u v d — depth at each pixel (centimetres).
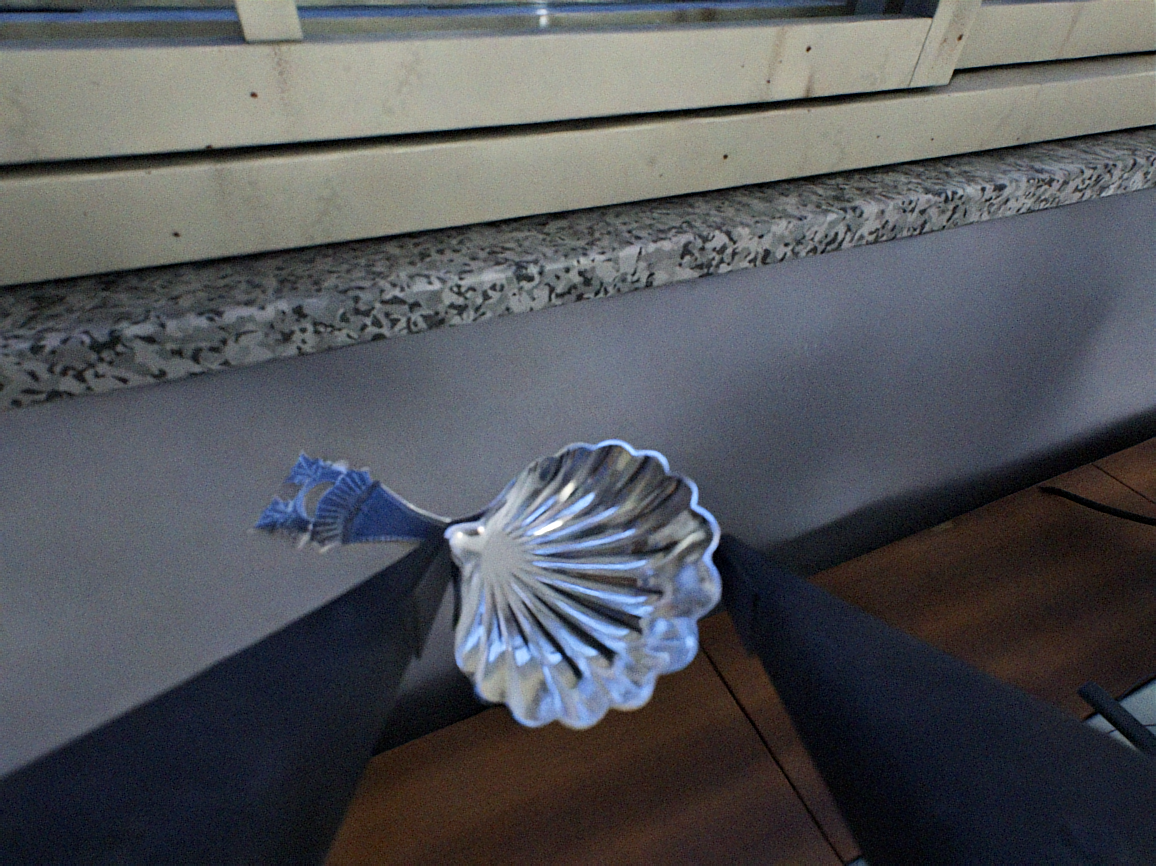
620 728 34.2
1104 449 65.0
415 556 13.1
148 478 21.3
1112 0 32.5
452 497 28.3
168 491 22.0
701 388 30.8
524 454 28.5
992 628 39.8
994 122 30.4
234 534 24.5
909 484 49.7
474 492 28.7
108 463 20.4
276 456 22.9
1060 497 49.0
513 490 16.0
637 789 31.9
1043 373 46.5
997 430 50.0
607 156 23.1
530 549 15.6
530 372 25.4
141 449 20.6
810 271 28.6
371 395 22.9
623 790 31.8
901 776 6.8
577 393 27.4
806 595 11.1
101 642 25.2
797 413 36.0
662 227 23.3
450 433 25.8
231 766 6.7
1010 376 44.5
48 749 27.9
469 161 21.1
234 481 22.9
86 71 16.1
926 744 7.1
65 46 16.0
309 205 19.9
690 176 25.1
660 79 22.4
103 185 17.4
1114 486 50.2
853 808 7.7
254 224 19.6
